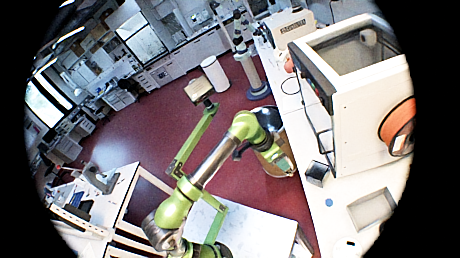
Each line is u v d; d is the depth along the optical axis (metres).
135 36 5.542
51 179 5.059
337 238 0.546
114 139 4.841
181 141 3.090
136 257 1.193
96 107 6.816
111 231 1.109
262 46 2.039
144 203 2.434
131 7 4.322
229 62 4.612
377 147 0.538
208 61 3.272
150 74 5.769
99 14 5.136
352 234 0.528
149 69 5.640
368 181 0.618
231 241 0.730
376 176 0.612
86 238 1.172
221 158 0.375
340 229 0.561
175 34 5.501
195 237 0.819
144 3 4.626
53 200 1.967
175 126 3.586
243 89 3.305
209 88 0.561
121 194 1.347
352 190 0.630
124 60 5.964
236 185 1.940
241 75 3.750
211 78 3.443
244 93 3.190
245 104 2.935
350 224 0.554
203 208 0.918
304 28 1.492
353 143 0.530
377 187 0.584
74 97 6.805
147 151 3.430
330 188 0.681
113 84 6.459
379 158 0.583
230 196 1.879
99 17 4.910
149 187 2.632
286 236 0.643
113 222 1.157
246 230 0.735
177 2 4.943
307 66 0.540
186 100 4.236
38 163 4.643
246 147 0.470
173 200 0.347
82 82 6.620
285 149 1.497
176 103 4.408
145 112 5.081
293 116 1.057
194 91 0.565
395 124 0.398
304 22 1.456
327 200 0.642
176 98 4.647
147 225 0.344
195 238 0.815
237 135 0.388
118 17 4.495
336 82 0.433
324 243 0.557
